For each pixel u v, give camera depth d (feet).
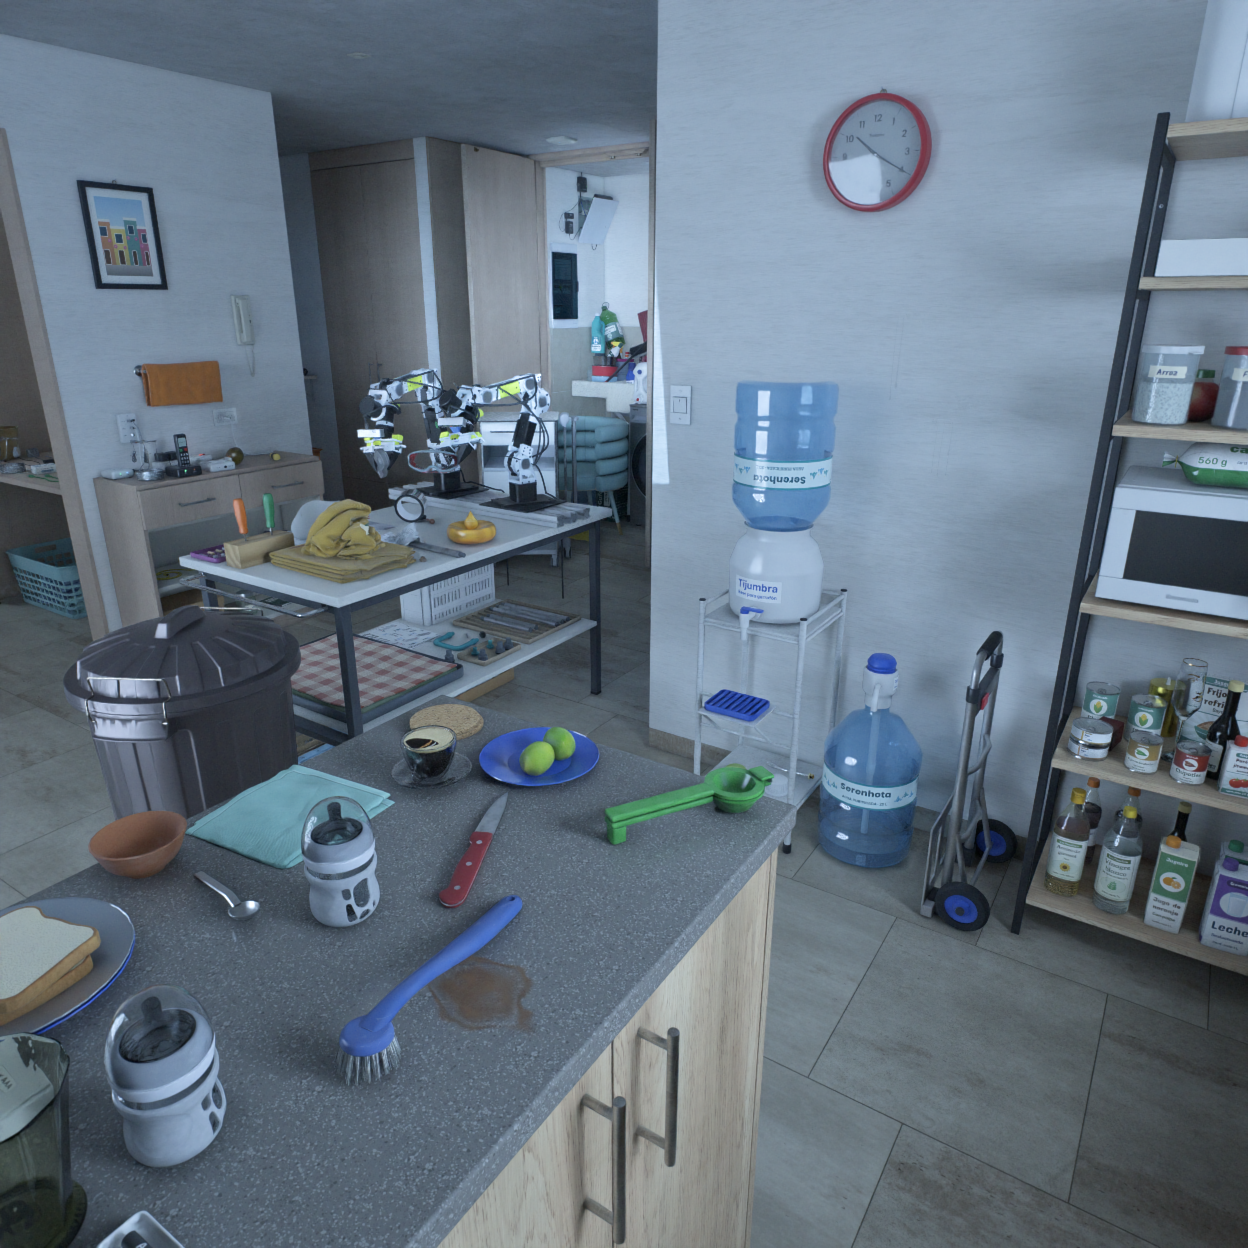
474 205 17.418
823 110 7.368
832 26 7.154
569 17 9.843
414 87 13.019
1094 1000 6.571
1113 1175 5.251
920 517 7.864
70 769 9.838
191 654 6.687
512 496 10.524
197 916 2.910
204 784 6.814
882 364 7.677
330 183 18.489
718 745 9.795
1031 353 7.018
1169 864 6.558
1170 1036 6.248
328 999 2.563
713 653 9.491
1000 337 7.109
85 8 9.541
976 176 6.887
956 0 6.638
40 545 15.550
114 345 12.133
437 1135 2.143
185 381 12.748
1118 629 7.228
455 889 2.991
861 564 8.290
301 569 8.352
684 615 9.562
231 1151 2.103
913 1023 6.361
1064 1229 4.945
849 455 8.063
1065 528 7.236
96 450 12.189
